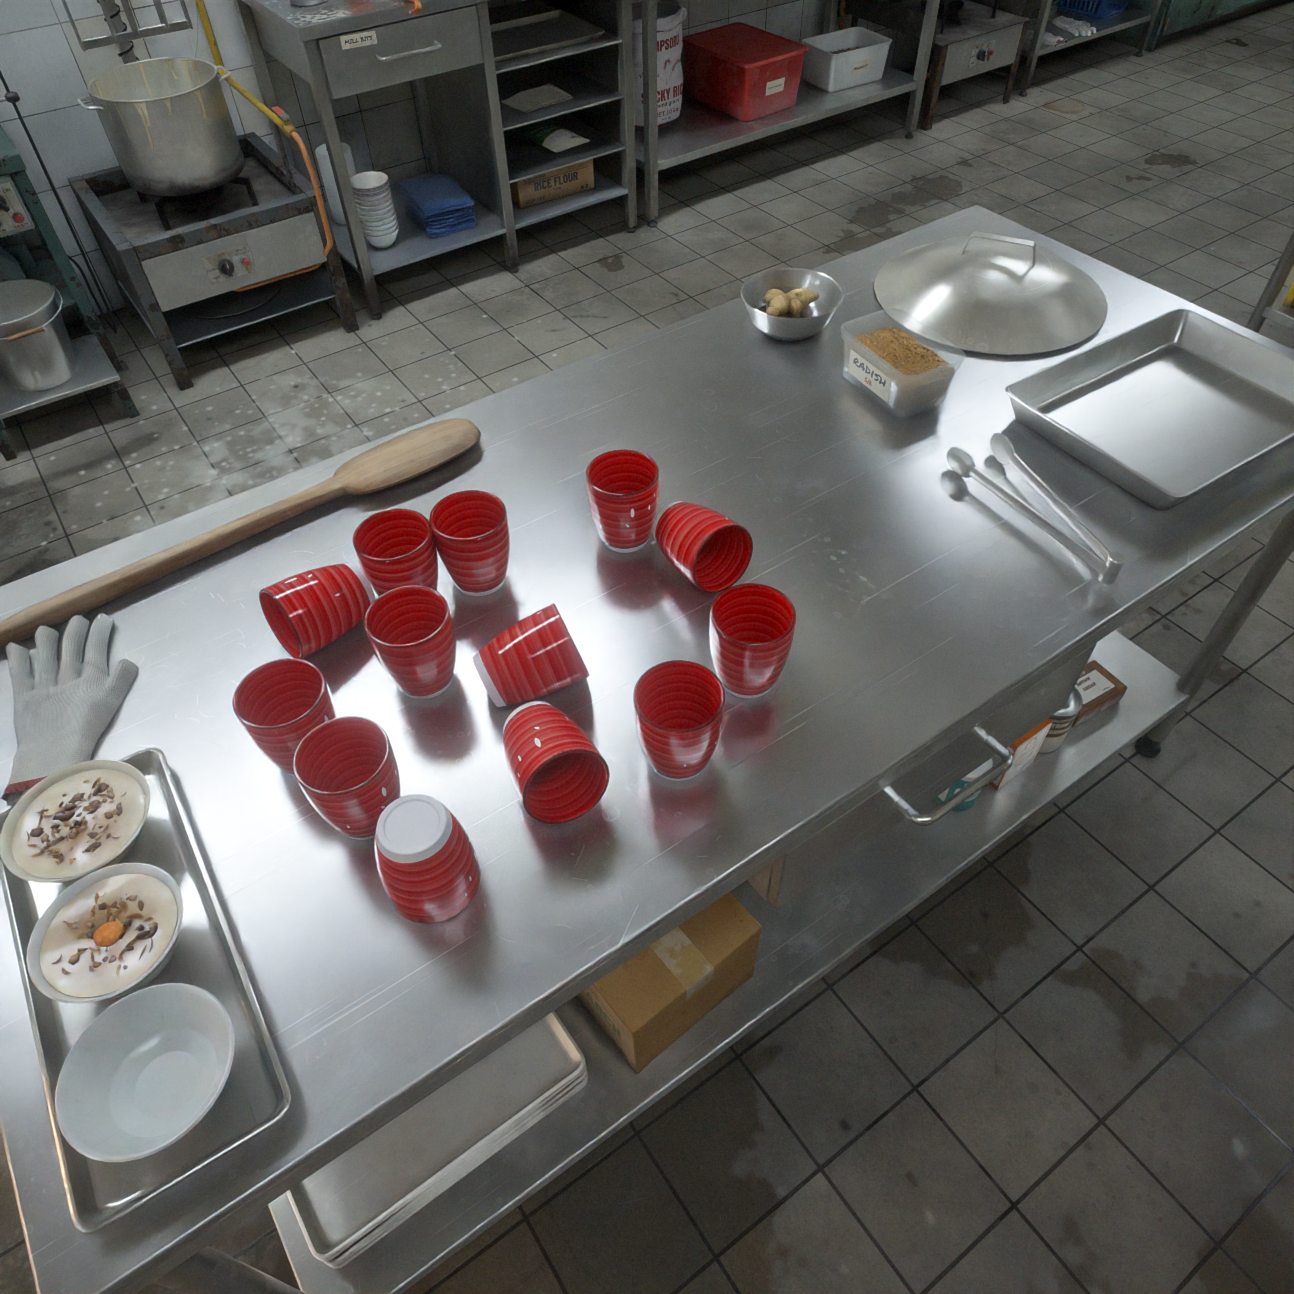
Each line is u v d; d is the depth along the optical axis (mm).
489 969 801
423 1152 1213
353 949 815
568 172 3254
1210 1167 1417
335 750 877
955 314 1417
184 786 930
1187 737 1932
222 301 2897
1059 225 3419
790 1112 1481
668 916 833
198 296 2703
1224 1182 1404
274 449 2643
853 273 1570
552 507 1194
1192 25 4610
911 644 1030
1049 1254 1349
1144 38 4482
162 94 2731
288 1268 1359
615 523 1085
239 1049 761
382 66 2614
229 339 3033
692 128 3526
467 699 994
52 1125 709
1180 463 1222
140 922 788
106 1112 711
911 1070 1518
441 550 1036
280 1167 704
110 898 799
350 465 1221
